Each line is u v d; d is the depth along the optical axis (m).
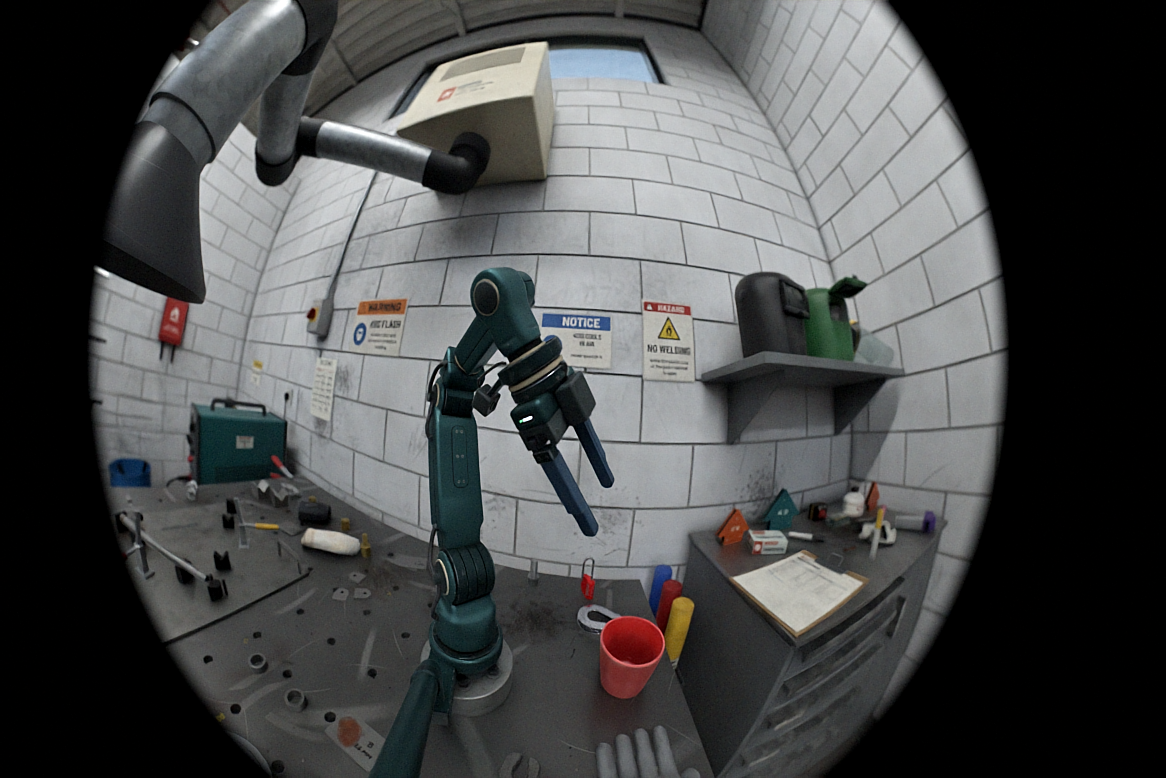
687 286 0.814
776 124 0.887
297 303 1.088
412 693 0.089
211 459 0.383
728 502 0.656
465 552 0.259
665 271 0.834
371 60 1.665
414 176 0.683
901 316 0.343
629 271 0.850
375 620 0.270
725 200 0.864
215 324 0.868
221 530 0.197
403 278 0.970
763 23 0.566
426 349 0.889
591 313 0.837
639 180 0.932
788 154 0.871
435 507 0.276
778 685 0.134
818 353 0.507
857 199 0.480
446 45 1.648
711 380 0.710
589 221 0.916
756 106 0.991
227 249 0.887
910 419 0.284
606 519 0.707
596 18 1.447
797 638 0.151
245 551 0.211
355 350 0.936
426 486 0.791
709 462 0.695
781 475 0.636
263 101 0.179
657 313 0.806
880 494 0.361
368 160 0.582
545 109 0.820
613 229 0.889
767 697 0.133
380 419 0.861
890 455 0.355
